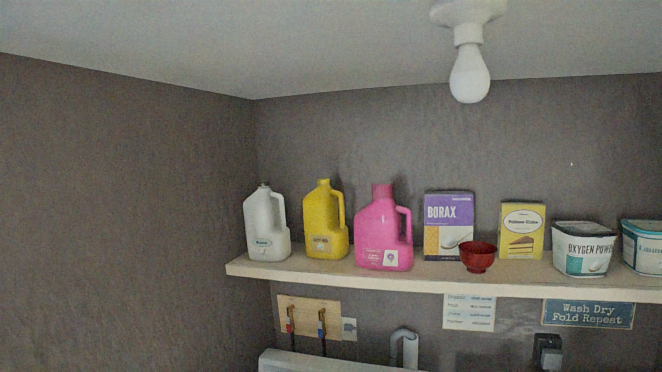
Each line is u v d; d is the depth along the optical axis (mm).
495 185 1045
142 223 735
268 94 1134
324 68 780
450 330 1174
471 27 410
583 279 796
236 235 1131
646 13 428
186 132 884
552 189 995
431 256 1009
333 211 1082
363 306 1258
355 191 1186
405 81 1003
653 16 438
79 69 579
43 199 521
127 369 675
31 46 448
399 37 555
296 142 1217
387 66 785
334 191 1068
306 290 1318
